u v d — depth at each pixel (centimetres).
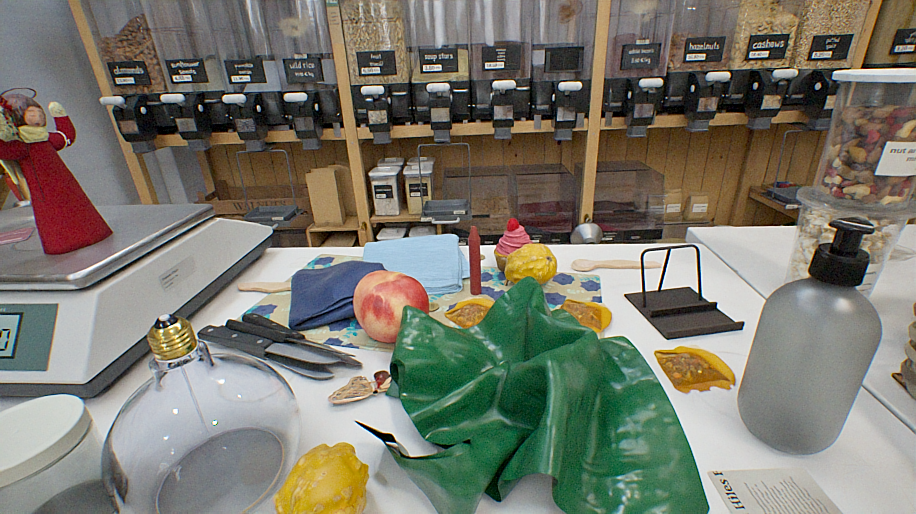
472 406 39.1
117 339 45.4
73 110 168.3
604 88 151.5
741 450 36.2
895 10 139.7
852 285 30.1
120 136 159.3
